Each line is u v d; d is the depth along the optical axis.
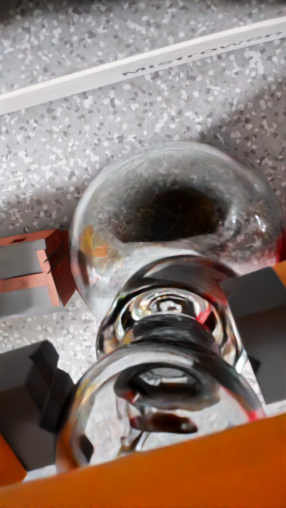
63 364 0.264
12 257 0.206
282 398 0.076
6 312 0.214
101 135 0.227
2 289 0.208
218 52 0.192
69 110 0.225
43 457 0.081
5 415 0.078
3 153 0.234
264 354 0.073
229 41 0.169
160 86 0.218
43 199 0.238
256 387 0.257
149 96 0.220
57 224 0.241
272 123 0.218
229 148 0.223
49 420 0.081
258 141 0.221
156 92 0.219
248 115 0.218
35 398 0.078
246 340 0.072
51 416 0.082
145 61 0.167
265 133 0.220
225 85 0.216
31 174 0.235
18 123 0.229
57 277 0.213
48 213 0.240
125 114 0.223
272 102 0.216
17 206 0.241
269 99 0.216
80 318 0.255
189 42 0.156
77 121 0.226
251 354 0.073
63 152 0.231
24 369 0.081
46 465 0.082
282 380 0.075
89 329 0.256
